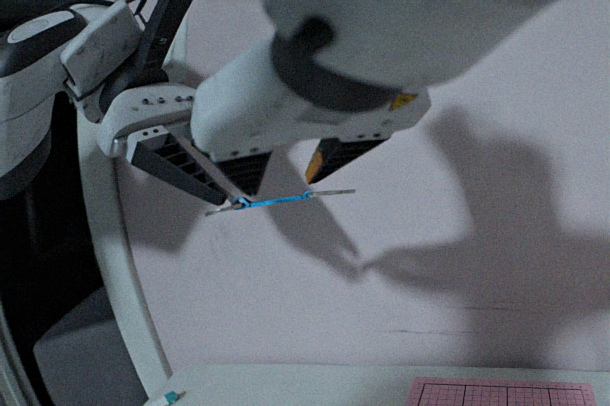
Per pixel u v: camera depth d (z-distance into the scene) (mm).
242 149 140
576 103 351
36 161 149
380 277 466
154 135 177
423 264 458
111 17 93
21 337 1437
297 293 475
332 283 469
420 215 424
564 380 497
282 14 67
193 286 459
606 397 469
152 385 547
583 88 341
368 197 409
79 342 662
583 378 502
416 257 453
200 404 425
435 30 75
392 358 534
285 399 442
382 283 471
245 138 132
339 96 114
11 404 609
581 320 502
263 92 109
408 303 487
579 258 454
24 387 671
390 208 418
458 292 480
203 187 206
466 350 527
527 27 304
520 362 538
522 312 496
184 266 441
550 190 408
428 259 455
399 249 447
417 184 403
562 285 474
